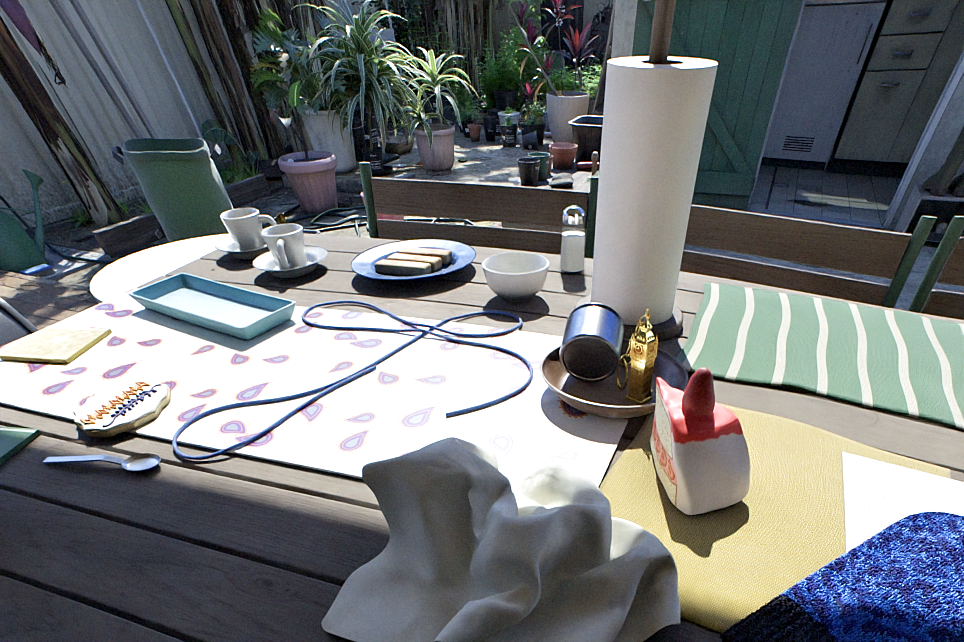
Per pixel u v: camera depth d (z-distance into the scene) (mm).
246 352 605
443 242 795
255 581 388
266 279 762
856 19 3678
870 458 481
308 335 627
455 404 520
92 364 598
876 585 359
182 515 434
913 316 676
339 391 540
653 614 348
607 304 599
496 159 4460
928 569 362
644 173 482
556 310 668
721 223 837
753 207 3570
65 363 600
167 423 515
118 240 3231
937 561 370
